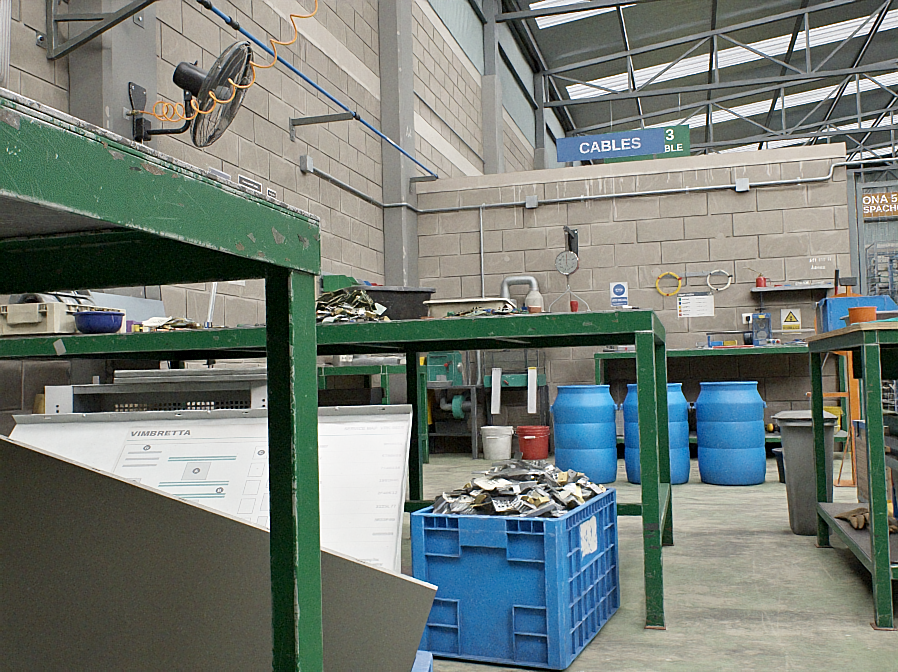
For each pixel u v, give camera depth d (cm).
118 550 100.8
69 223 78.3
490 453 720.5
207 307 491.4
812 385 341.5
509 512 220.8
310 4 645.5
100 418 141.4
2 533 101.6
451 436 796.6
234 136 528.4
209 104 383.1
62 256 88.2
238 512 125.1
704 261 742.8
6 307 300.8
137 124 395.6
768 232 729.4
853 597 264.2
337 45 692.8
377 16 788.5
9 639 101.3
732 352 661.9
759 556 325.0
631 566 314.2
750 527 384.3
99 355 359.0
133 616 100.5
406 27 801.8
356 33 735.6
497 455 718.7
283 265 73.3
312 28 646.5
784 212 726.8
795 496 363.7
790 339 721.9
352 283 639.0
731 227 737.6
